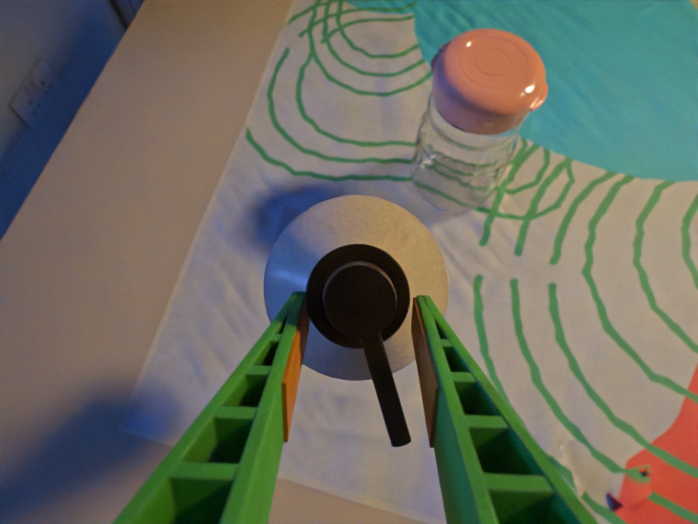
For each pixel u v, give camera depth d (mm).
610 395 406
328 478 383
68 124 1279
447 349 119
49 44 1158
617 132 509
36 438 397
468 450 83
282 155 501
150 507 72
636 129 511
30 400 409
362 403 405
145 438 397
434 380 105
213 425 91
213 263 455
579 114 519
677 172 490
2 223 1142
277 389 100
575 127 512
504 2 584
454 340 121
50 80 1174
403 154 501
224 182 489
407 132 511
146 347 426
